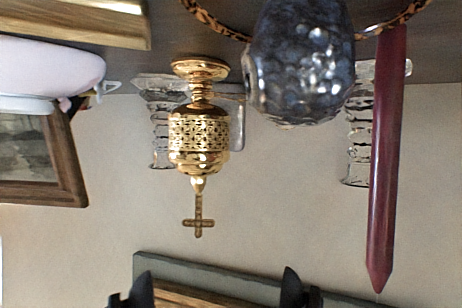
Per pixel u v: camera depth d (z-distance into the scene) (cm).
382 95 19.4
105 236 69.5
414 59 27.6
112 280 69.3
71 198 39.8
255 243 55.2
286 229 52.8
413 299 45.7
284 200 52.6
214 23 19.1
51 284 77.3
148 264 61.3
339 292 49.8
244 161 55.1
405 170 45.1
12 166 40.1
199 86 30.6
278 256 53.6
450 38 21.8
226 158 30.9
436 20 18.5
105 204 69.0
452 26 19.5
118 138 66.4
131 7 15.9
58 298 76.5
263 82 13.8
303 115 14.4
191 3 16.3
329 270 50.3
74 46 26.4
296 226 52.1
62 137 35.8
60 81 26.0
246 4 16.8
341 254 49.4
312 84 13.2
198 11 17.2
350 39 13.4
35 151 38.6
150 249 64.6
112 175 67.7
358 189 47.8
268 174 53.5
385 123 19.4
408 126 44.7
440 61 28.2
